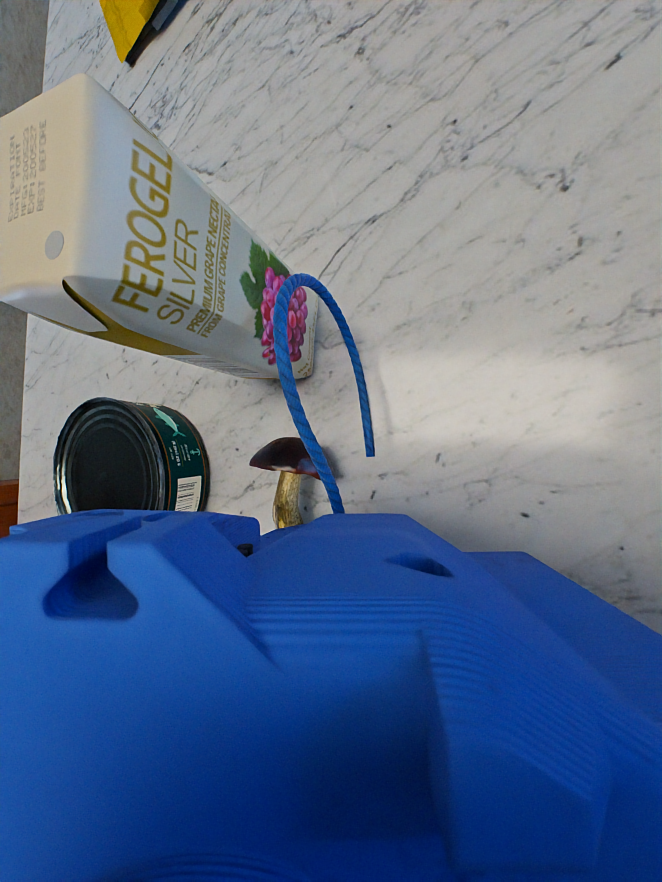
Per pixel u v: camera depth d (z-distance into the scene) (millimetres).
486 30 122
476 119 124
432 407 132
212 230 82
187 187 74
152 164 66
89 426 170
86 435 171
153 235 68
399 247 136
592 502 112
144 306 71
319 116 149
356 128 142
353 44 142
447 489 130
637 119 105
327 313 149
